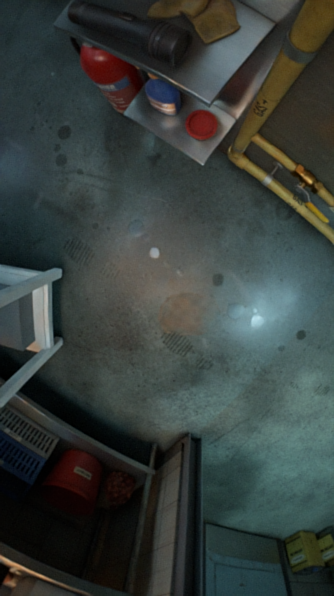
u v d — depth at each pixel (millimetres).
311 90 299
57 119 910
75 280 1094
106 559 948
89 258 1065
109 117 906
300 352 1136
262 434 1284
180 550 685
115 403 1265
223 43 229
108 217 1016
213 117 520
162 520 885
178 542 727
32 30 785
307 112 357
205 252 1036
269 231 1001
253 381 1187
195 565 655
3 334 908
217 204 984
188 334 1134
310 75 271
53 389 1270
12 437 922
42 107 895
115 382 1226
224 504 1501
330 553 1413
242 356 1152
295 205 684
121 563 838
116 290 1096
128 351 1173
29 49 814
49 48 816
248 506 1505
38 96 881
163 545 752
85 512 941
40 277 903
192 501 943
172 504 922
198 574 612
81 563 926
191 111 564
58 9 757
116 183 978
